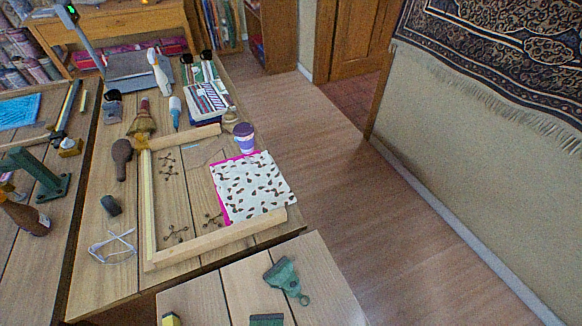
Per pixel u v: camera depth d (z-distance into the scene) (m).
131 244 0.758
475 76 1.211
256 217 0.758
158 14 2.249
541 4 0.926
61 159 1.039
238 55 3.562
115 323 0.778
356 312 0.591
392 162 2.047
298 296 0.607
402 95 1.745
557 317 1.234
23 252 0.765
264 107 2.669
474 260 1.525
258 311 0.595
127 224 0.805
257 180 0.909
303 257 0.683
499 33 1.068
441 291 1.409
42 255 0.758
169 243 0.758
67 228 0.819
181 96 1.323
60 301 0.689
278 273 0.626
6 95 1.366
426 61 1.488
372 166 2.067
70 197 0.905
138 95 1.335
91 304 0.646
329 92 2.857
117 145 0.998
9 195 0.915
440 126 1.534
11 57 2.444
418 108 1.649
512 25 1.020
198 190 0.894
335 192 1.890
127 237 0.774
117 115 1.162
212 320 0.583
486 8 1.089
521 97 1.069
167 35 2.709
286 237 0.841
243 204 0.839
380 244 1.603
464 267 1.498
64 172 0.989
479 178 1.401
